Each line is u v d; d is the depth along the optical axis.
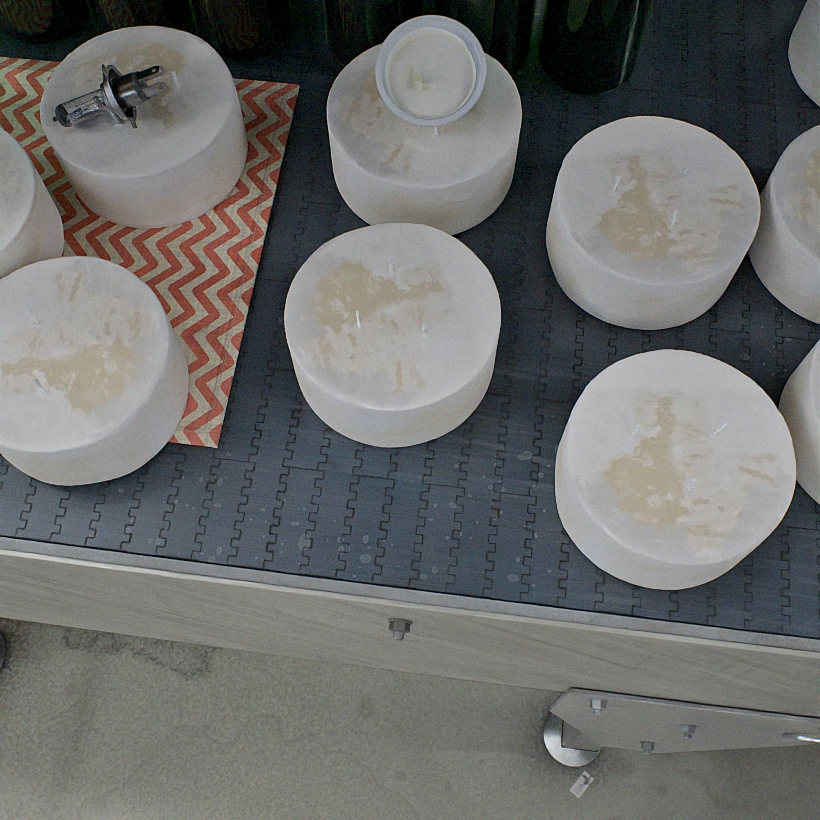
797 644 0.652
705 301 0.726
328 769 1.703
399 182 0.720
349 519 0.689
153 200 0.747
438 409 0.663
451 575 0.672
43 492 0.697
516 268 0.771
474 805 1.679
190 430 0.712
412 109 0.716
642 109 0.835
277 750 1.716
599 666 0.769
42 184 0.720
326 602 0.680
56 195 0.796
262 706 1.746
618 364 0.659
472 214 0.766
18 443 0.633
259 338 0.747
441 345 0.666
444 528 0.686
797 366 0.736
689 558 0.605
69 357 0.659
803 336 0.747
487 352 0.663
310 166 0.812
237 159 0.781
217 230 0.782
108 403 0.645
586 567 0.674
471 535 0.684
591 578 0.671
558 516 0.689
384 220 0.767
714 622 0.659
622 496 0.622
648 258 0.694
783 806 1.676
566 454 0.636
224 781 1.695
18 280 0.683
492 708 1.744
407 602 0.663
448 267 0.691
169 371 0.665
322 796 1.685
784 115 0.833
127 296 0.678
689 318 0.742
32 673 1.770
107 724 1.734
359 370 0.659
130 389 0.649
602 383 0.653
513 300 0.760
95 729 1.730
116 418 0.640
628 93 0.842
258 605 0.720
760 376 0.733
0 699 1.751
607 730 1.080
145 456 0.691
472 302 0.680
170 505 0.693
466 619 0.672
